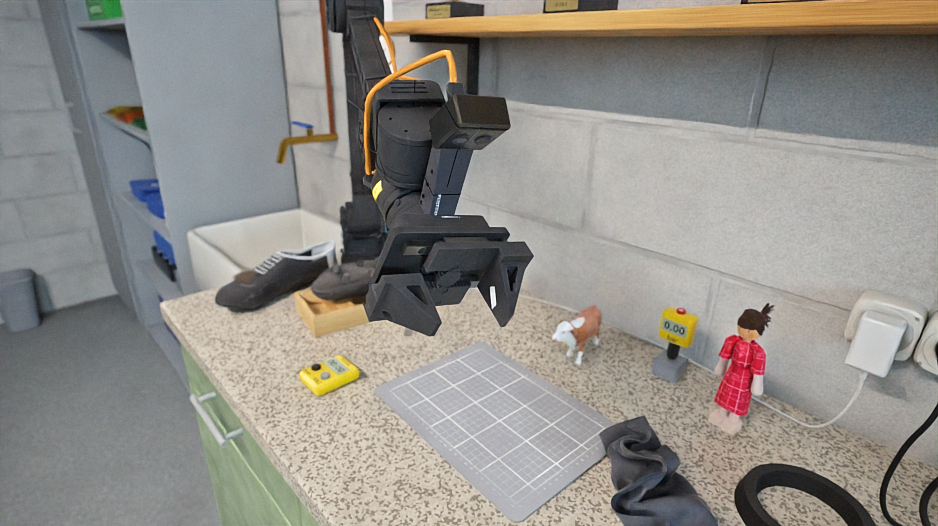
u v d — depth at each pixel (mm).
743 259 765
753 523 539
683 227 821
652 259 876
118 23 1499
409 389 749
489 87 1054
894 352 595
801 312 724
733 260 776
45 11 2266
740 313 788
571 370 809
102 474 1733
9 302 2497
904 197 610
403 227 369
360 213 998
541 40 932
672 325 766
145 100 1452
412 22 882
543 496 573
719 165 757
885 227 631
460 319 956
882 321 598
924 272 614
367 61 607
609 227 924
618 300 948
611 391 760
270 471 757
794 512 564
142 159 2282
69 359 2360
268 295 982
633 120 839
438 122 352
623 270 924
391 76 391
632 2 793
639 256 893
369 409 711
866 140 623
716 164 760
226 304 931
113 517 1577
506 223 1115
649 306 903
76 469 1751
